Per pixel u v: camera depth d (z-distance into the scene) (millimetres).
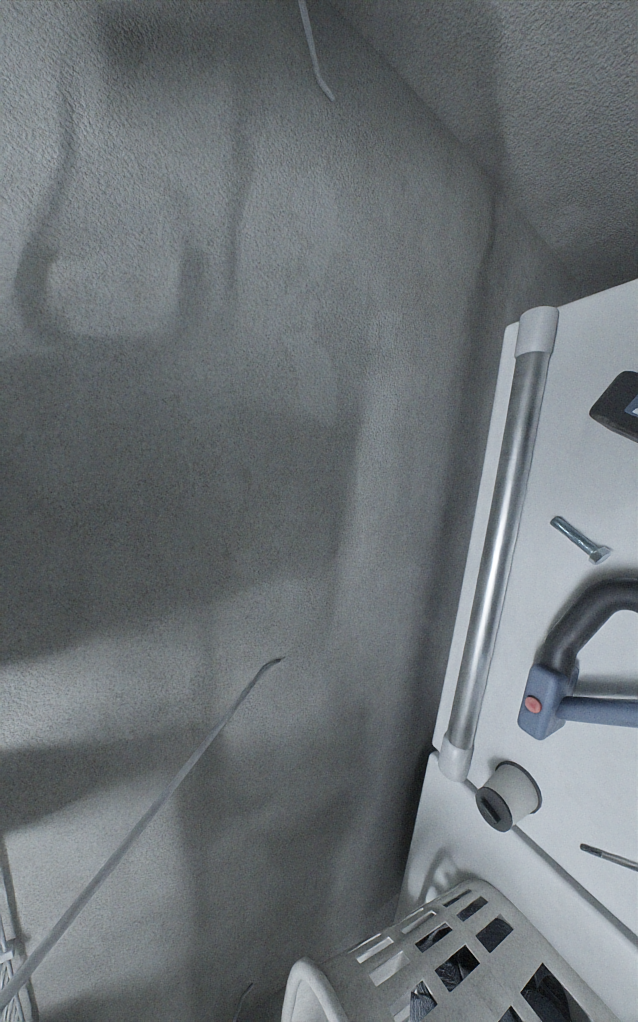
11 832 371
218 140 362
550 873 344
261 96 376
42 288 306
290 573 530
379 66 450
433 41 424
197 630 461
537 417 359
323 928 785
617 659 304
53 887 409
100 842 435
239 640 501
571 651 299
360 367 532
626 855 287
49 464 336
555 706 301
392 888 947
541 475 371
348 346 512
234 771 541
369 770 755
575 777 329
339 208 460
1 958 370
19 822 375
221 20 337
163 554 417
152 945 512
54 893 411
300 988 334
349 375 523
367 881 856
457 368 664
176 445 402
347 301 496
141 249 344
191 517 428
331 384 508
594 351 325
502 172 608
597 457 323
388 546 647
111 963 475
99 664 397
